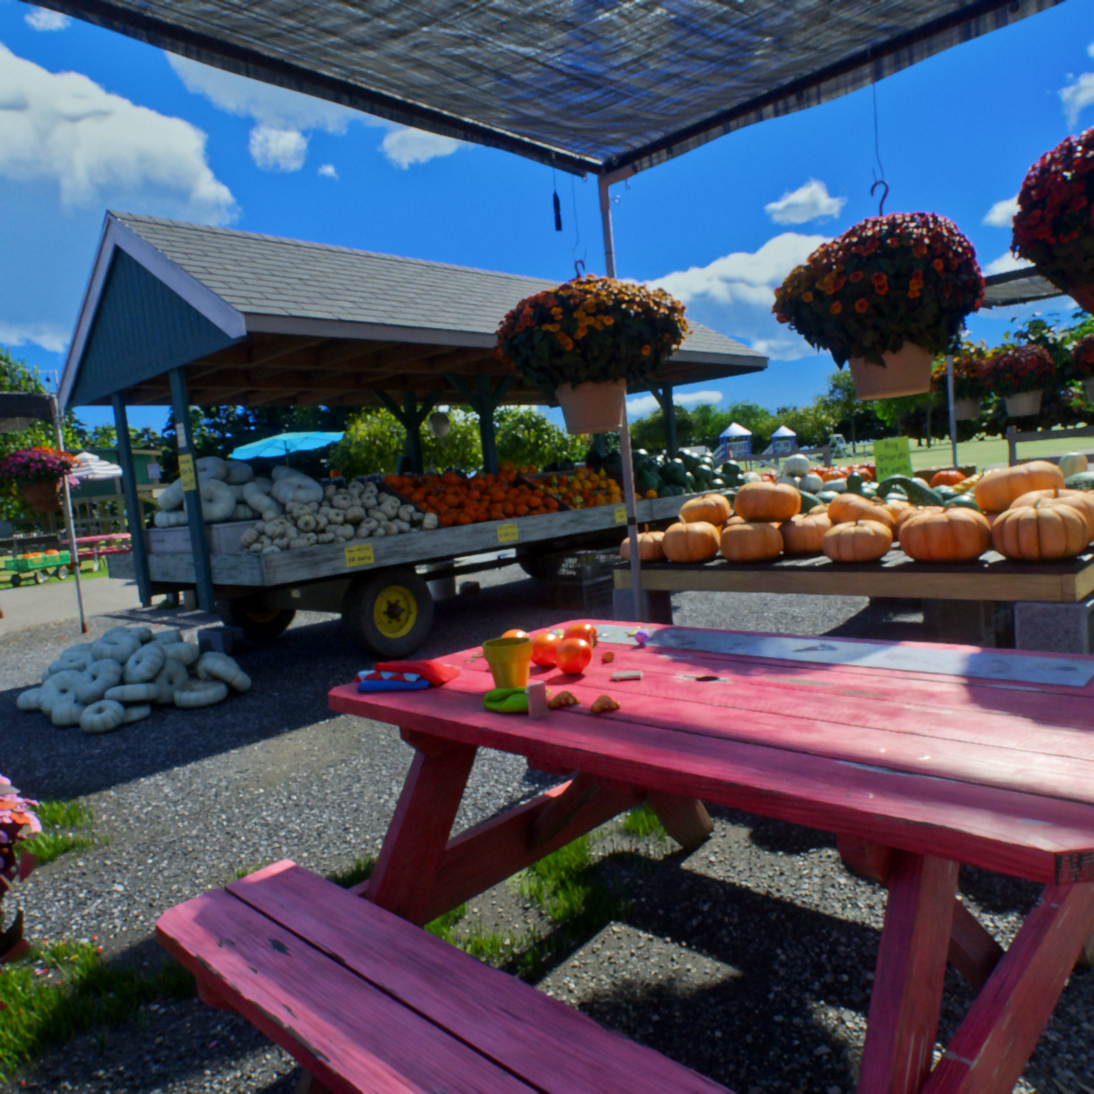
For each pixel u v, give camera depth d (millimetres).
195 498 5005
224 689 4802
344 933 1426
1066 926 1393
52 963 2128
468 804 2918
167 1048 1746
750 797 1066
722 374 8534
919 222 2620
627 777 1211
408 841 1687
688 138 3162
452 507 5942
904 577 2874
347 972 1308
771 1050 1569
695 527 3504
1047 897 1401
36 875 2674
